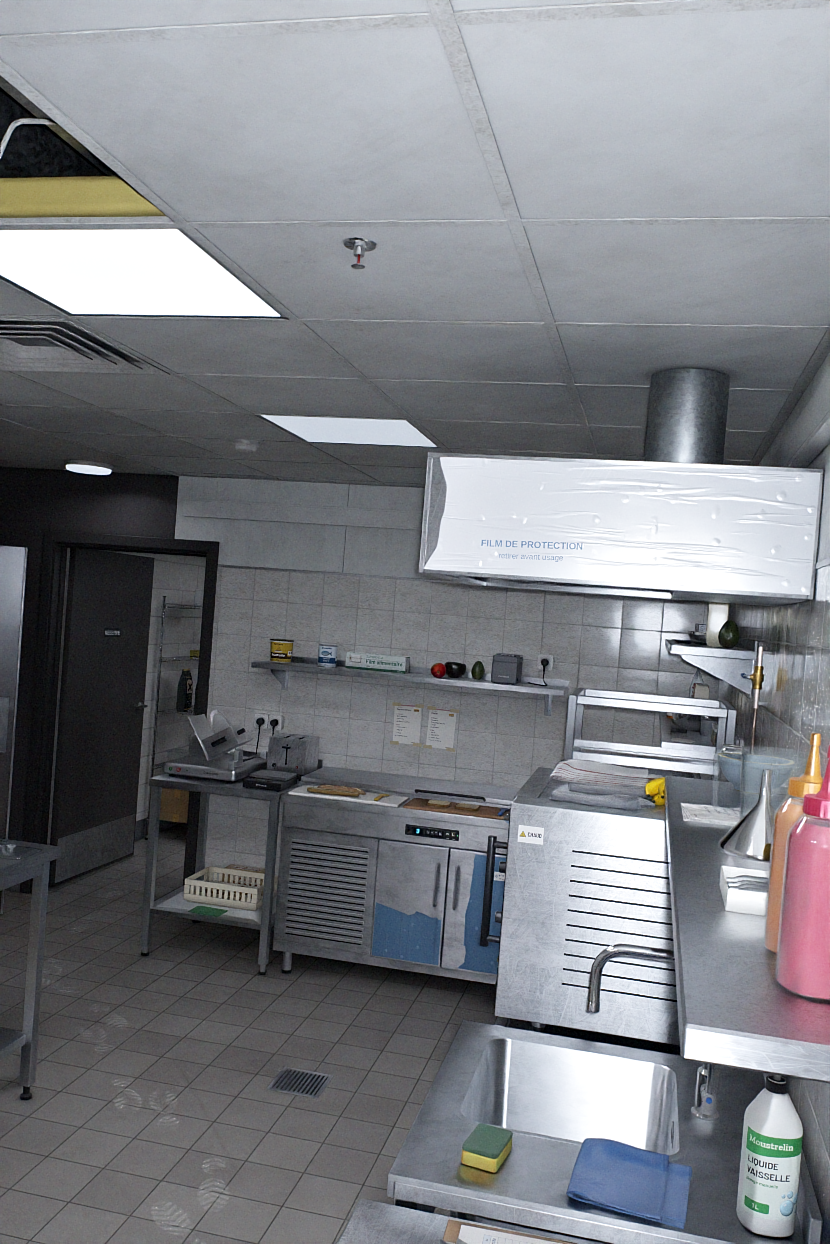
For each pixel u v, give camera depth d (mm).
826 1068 828
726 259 1851
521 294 2141
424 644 5629
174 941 5508
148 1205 3129
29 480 6152
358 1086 4008
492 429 3716
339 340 2628
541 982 2473
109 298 2406
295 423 3907
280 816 5817
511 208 1687
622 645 5397
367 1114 3793
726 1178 1808
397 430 3889
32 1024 3694
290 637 5798
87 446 4964
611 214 1688
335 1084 4010
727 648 3635
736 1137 1959
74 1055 4086
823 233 1700
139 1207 3115
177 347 2837
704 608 5307
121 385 3430
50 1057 4053
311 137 1492
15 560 5637
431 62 1263
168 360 3005
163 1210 3109
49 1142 3438
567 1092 2298
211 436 4388
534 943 2476
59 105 1452
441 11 1149
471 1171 1768
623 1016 2431
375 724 5693
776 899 1056
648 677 5369
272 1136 3586
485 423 3611
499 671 5282
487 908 2642
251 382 3223
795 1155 1638
